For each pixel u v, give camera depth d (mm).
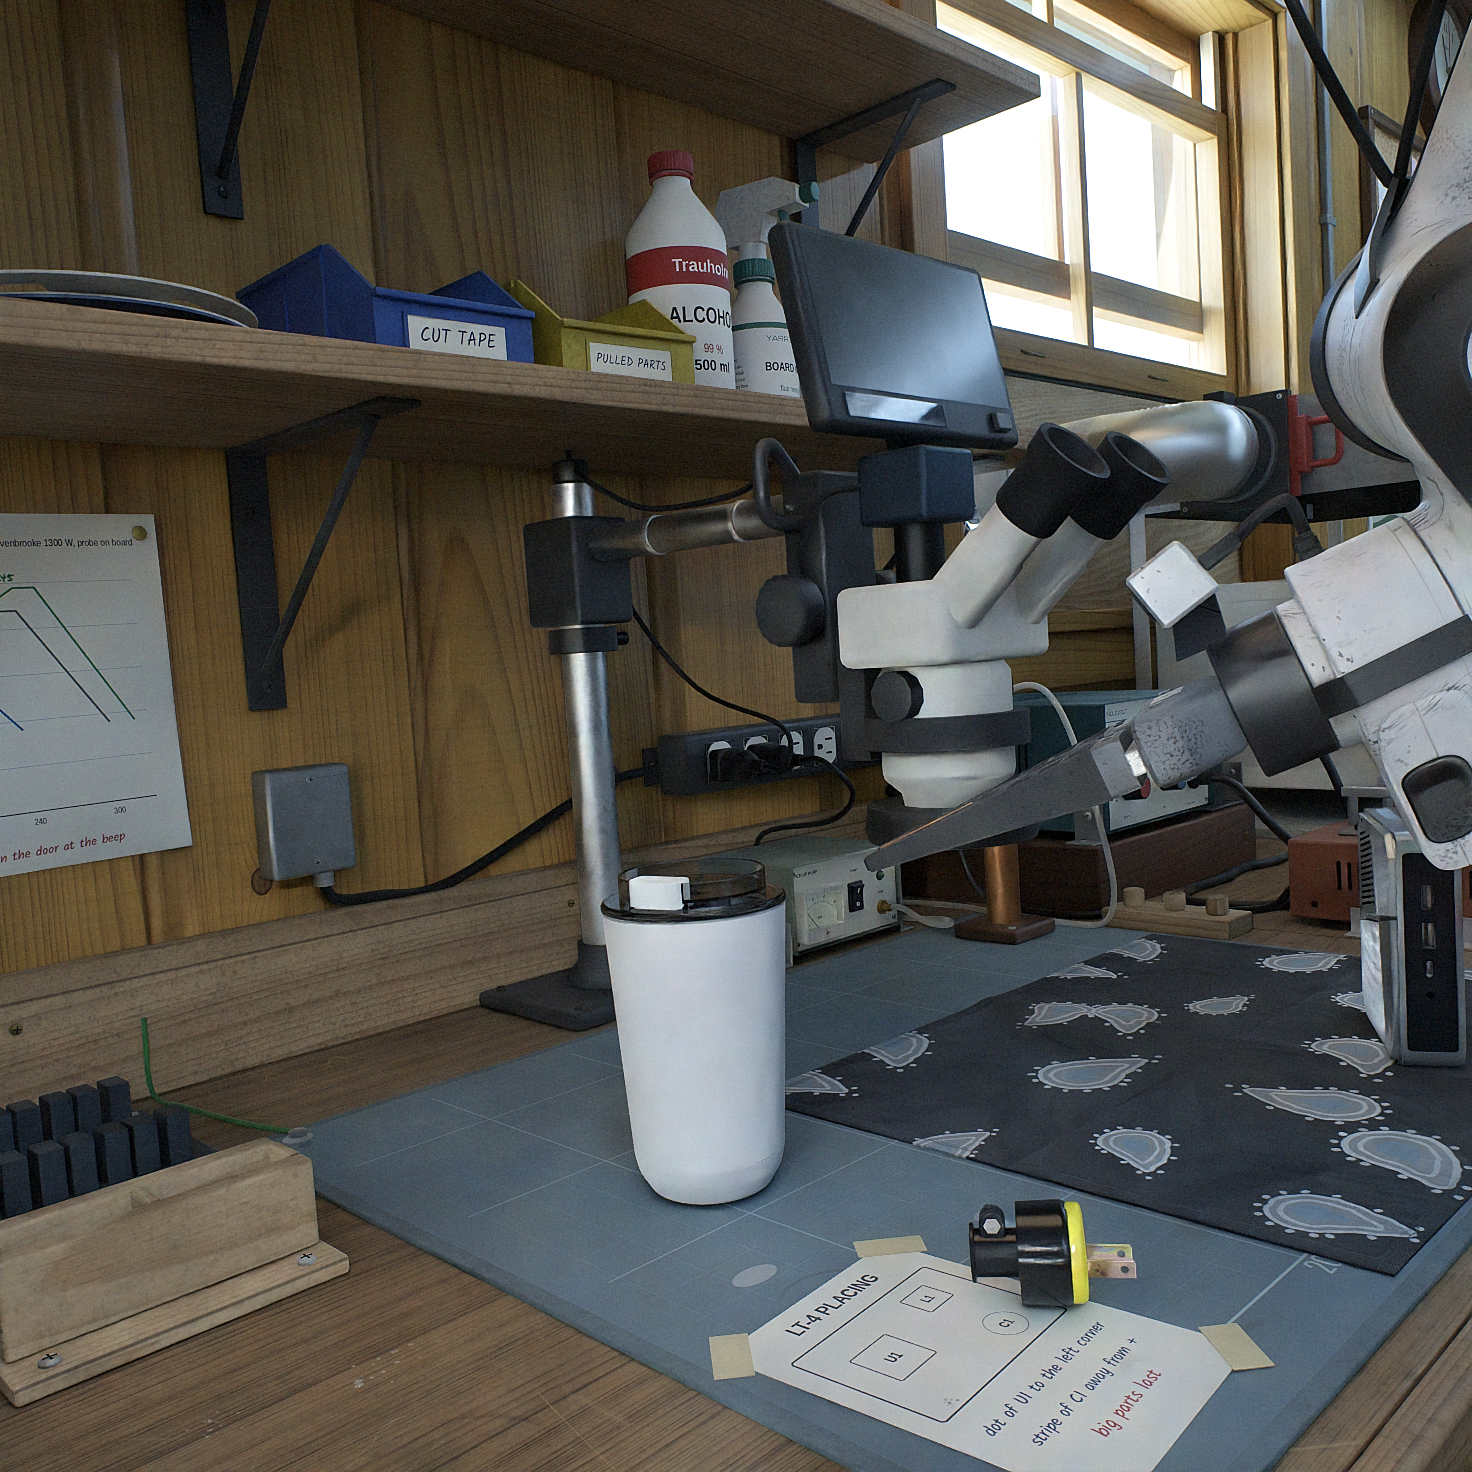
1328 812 1568
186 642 850
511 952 1002
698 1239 561
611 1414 441
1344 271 580
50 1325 493
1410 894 698
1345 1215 541
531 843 1041
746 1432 426
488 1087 780
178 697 847
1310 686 509
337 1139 710
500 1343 492
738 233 1083
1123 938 1046
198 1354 499
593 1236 571
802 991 950
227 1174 574
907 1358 457
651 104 1125
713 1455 415
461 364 725
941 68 1108
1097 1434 408
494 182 1014
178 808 844
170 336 615
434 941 955
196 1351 501
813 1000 924
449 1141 696
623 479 1105
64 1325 497
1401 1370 437
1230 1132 636
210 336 628
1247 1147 617
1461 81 529
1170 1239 533
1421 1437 402
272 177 889
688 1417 437
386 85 953
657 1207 596
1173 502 1395
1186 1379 434
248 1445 437
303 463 906
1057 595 719
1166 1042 775
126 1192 545
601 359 841
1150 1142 630
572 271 1067
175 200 844
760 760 1097
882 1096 717
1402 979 703
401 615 959
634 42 1025
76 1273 500
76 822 803
